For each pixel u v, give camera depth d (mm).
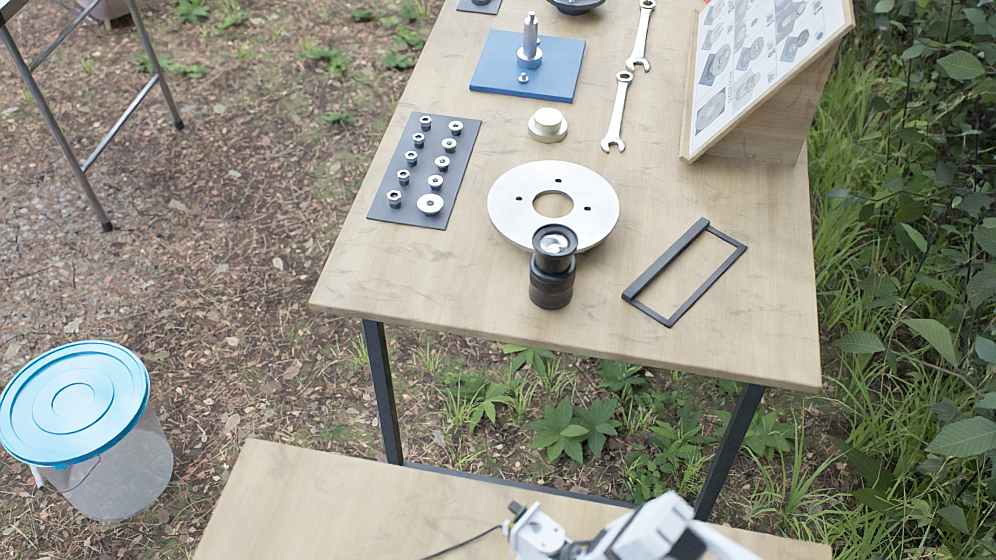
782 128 1286
